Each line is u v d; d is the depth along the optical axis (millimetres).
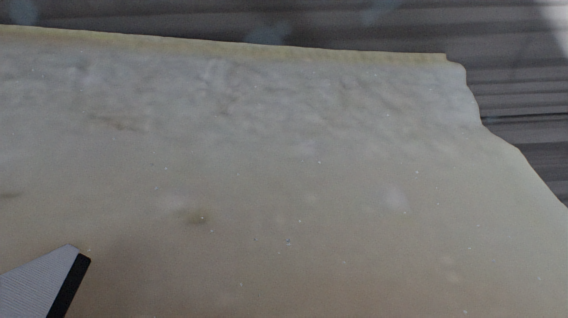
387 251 87
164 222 86
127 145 99
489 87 154
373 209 95
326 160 104
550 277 87
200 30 134
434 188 101
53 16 128
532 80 154
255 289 78
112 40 128
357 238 89
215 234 85
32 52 120
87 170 93
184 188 93
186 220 87
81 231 82
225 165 99
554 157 175
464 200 100
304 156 104
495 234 93
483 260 88
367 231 90
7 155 93
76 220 84
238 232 86
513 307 82
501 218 97
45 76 112
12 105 104
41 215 83
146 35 132
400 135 113
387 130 114
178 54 127
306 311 76
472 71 150
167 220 86
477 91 155
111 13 129
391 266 85
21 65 116
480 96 156
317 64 133
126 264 78
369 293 80
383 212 94
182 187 93
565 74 154
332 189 97
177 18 132
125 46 127
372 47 142
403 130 115
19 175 90
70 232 82
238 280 79
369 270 84
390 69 135
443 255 88
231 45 134
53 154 95
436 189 101
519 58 149
